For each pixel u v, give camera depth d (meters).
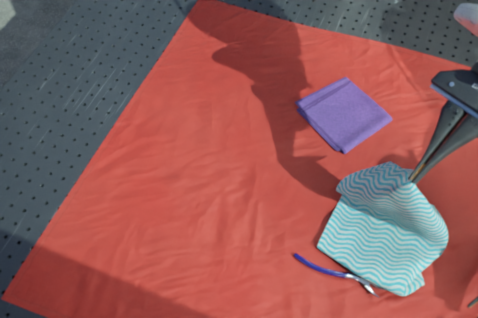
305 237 0.798
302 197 0.836
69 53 1.012
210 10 1.073
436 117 0.921
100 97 0.952
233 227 0.808
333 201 0.832
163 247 0.791
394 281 0.734
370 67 0.986
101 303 0.745
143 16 1.066
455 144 0.631
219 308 0.740
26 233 0.806
